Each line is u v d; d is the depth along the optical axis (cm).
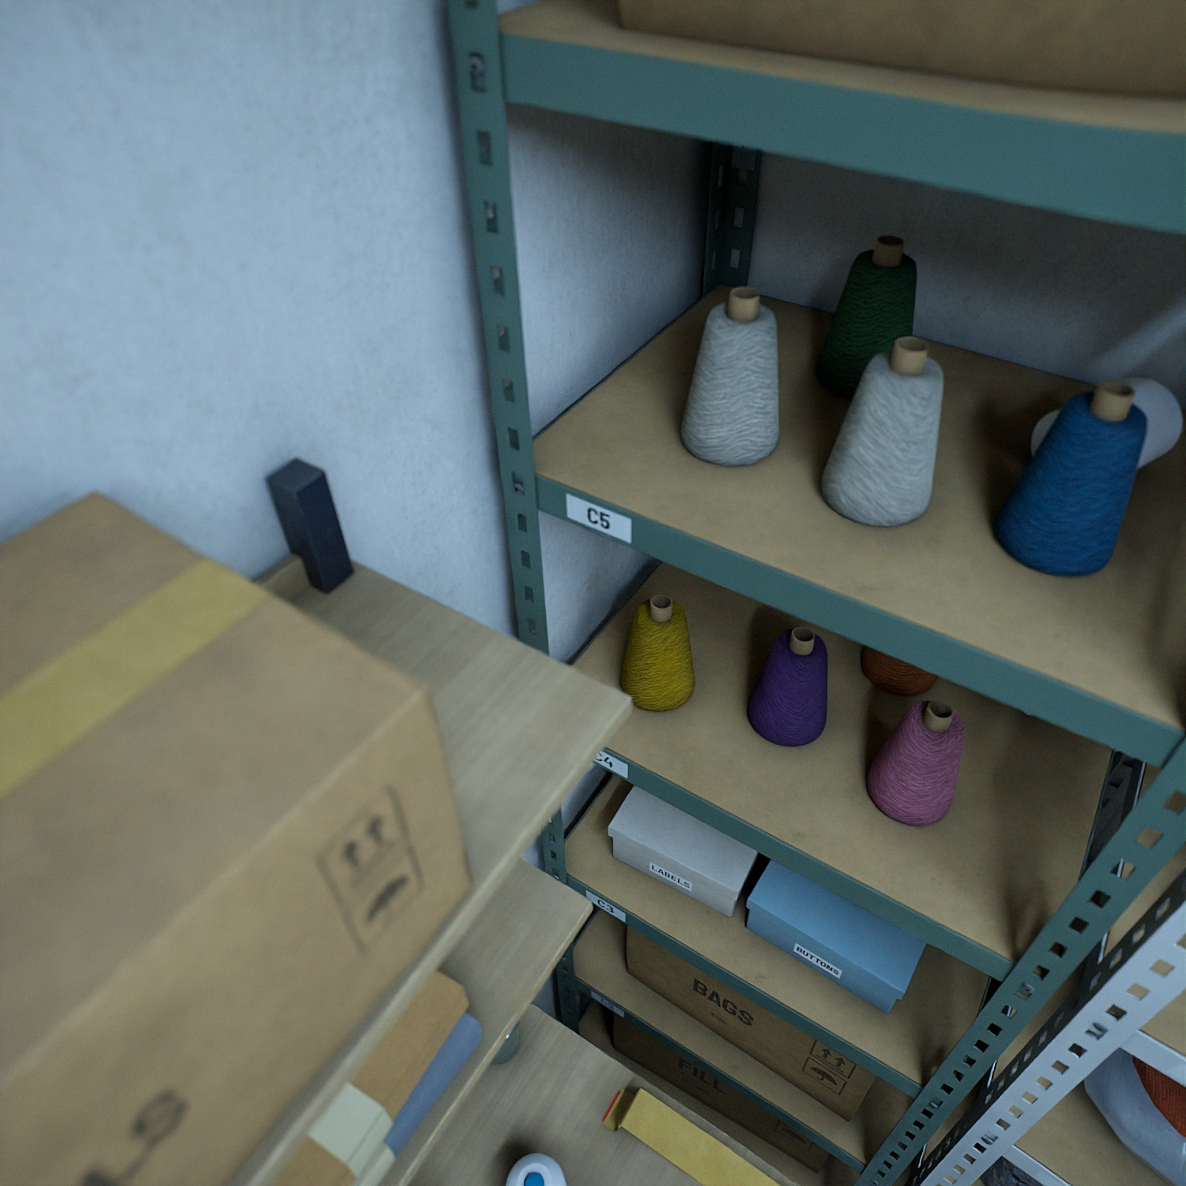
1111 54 45.0
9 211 42.7
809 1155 166.1
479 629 64.9
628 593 130.2
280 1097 40.9
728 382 77.6
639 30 56.7
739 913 129.8
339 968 40.8
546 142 75.4
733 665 114.6
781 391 92.1
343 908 39.0
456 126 65.6
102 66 43.9
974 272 93.7
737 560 74.0
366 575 69.1
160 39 45.7
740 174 101.4
